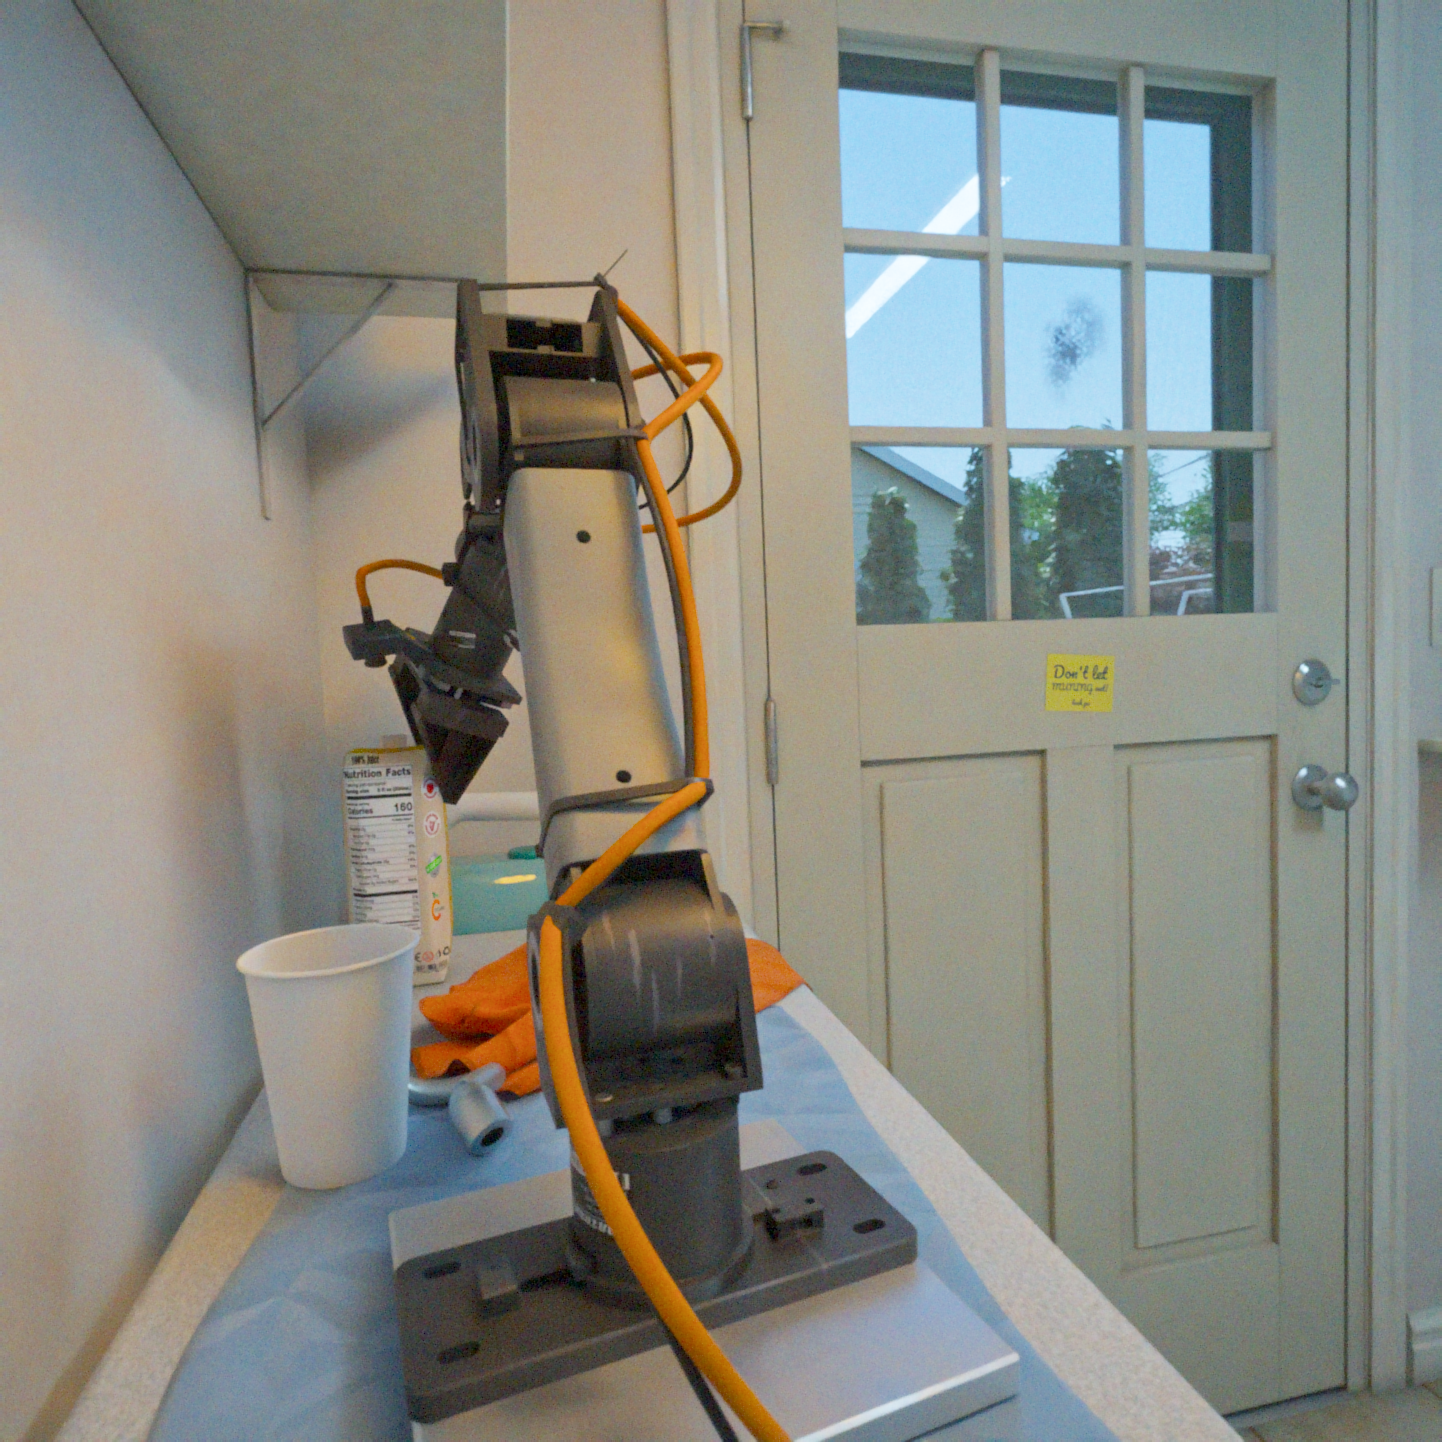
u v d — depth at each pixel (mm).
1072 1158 1290
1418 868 1391
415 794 742
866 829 1210
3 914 374
